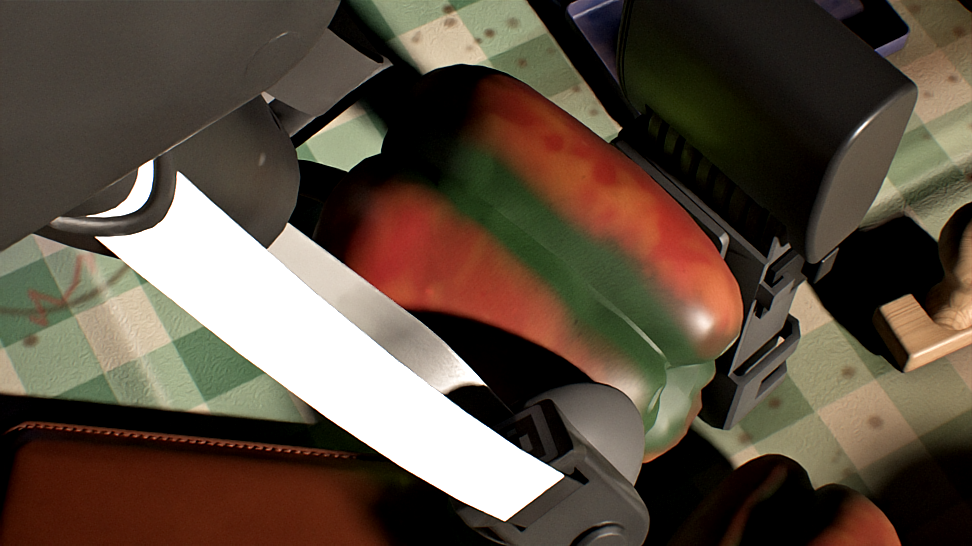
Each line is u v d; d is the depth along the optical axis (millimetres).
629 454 379
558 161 400
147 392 633
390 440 297
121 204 241
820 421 636
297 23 150
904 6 722
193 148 243
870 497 623
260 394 634
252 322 262
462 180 400
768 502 558
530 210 397
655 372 397
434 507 607
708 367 420
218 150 250
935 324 637
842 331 653
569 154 403
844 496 559
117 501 599
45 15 129
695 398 419
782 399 640
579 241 397
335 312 268
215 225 249
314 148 682
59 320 645
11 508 597
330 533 597
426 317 391
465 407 355
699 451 629
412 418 295
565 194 397
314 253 305
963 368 648
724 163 525
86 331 643
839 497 558
